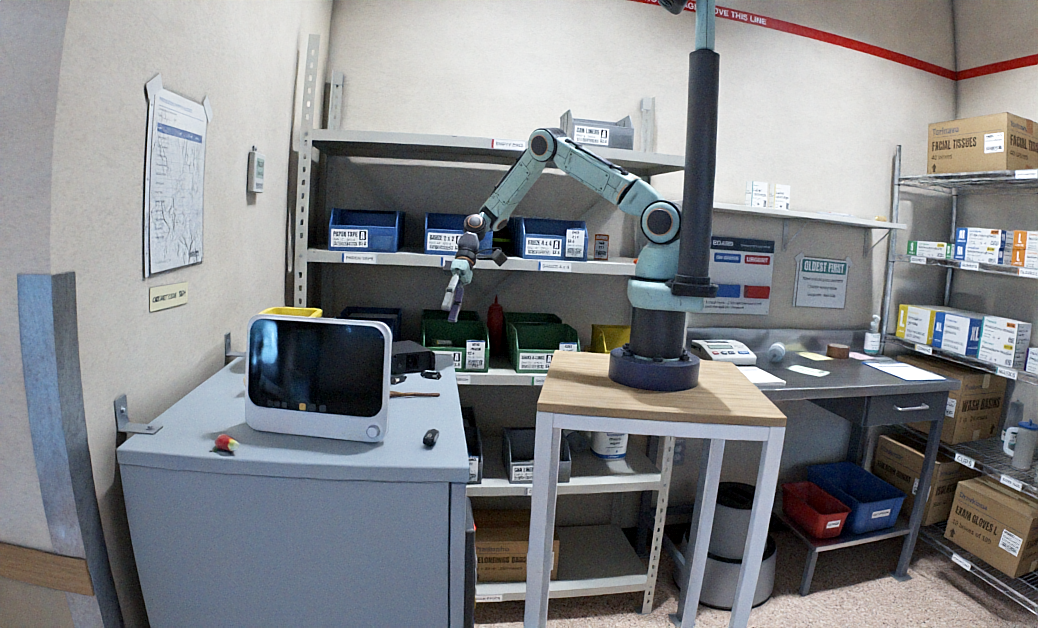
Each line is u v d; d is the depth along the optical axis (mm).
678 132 2283
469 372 1777
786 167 2386
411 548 713
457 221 1910
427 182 2139
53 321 530
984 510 1887
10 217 508
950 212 2587
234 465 656
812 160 2405
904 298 2586
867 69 2407
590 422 903
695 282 931
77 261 581
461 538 725
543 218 2048
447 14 2071
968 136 2030
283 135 1517
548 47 2153
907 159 2501
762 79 2320
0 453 531
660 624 1917
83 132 568
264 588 685
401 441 774
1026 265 1767
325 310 2099
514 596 1880
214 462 651
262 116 1306
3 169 499
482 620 1907
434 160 2095
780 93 2342
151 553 652
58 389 539
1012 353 1814
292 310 1194
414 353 1131
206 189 994
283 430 754
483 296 2200
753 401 957
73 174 558
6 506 538
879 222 2240
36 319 525
